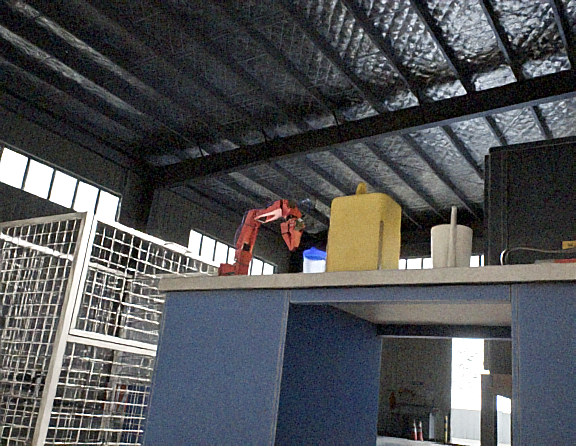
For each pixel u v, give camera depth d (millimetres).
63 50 15215
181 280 1913
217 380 1744
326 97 16570
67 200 18710
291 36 14067
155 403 1841
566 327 1298
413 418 23710
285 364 1656
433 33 13269
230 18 13169
